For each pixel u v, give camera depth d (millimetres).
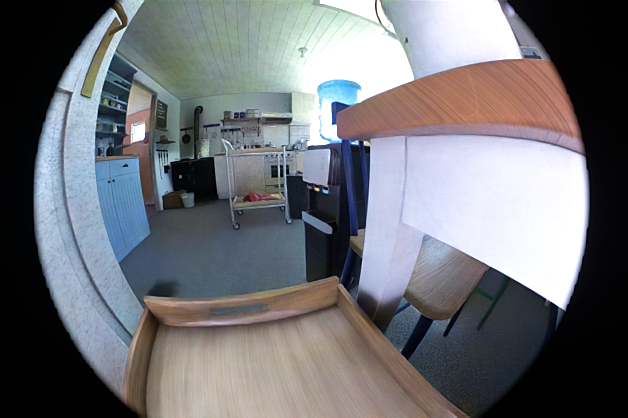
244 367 124
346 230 679
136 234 1057
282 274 967
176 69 1453
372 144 204
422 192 142
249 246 1291
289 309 212
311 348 162
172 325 153
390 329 537
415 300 239
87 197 118
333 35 1344
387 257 192
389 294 210
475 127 65
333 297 235
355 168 637
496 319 326
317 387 106
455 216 107
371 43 1415
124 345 90
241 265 1033
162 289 663
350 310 199
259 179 2990
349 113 184
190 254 1087
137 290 569
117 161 797
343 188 622
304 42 1501
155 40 682
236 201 1759
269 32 1243
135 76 965
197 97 2711
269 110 3316
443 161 115
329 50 1682
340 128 210
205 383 85
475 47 56
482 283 608
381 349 131
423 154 135
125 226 900
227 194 2912
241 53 1583
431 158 127
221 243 1309
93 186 137
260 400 83
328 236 650
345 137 209
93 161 132
